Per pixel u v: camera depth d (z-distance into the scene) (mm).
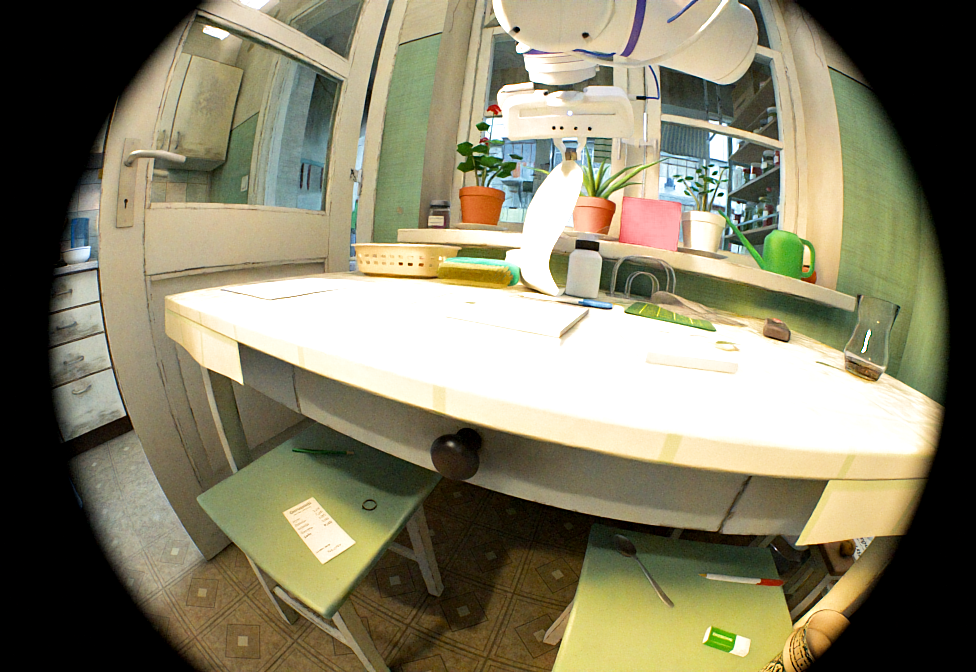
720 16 113
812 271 556
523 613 572
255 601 434
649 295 736
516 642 491
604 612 257
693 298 697
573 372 165
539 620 552
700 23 134
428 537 540
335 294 353
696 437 110
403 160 866
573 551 774
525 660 445
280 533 305
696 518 166
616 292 717
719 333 330
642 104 795
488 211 799
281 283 435
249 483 372
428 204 930
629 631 227
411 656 429
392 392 157
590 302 413
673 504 170
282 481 401
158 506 538
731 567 285
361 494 419
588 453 182
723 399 138
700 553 323
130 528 396
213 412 383
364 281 517
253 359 295
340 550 309
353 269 1972
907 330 417
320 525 340
